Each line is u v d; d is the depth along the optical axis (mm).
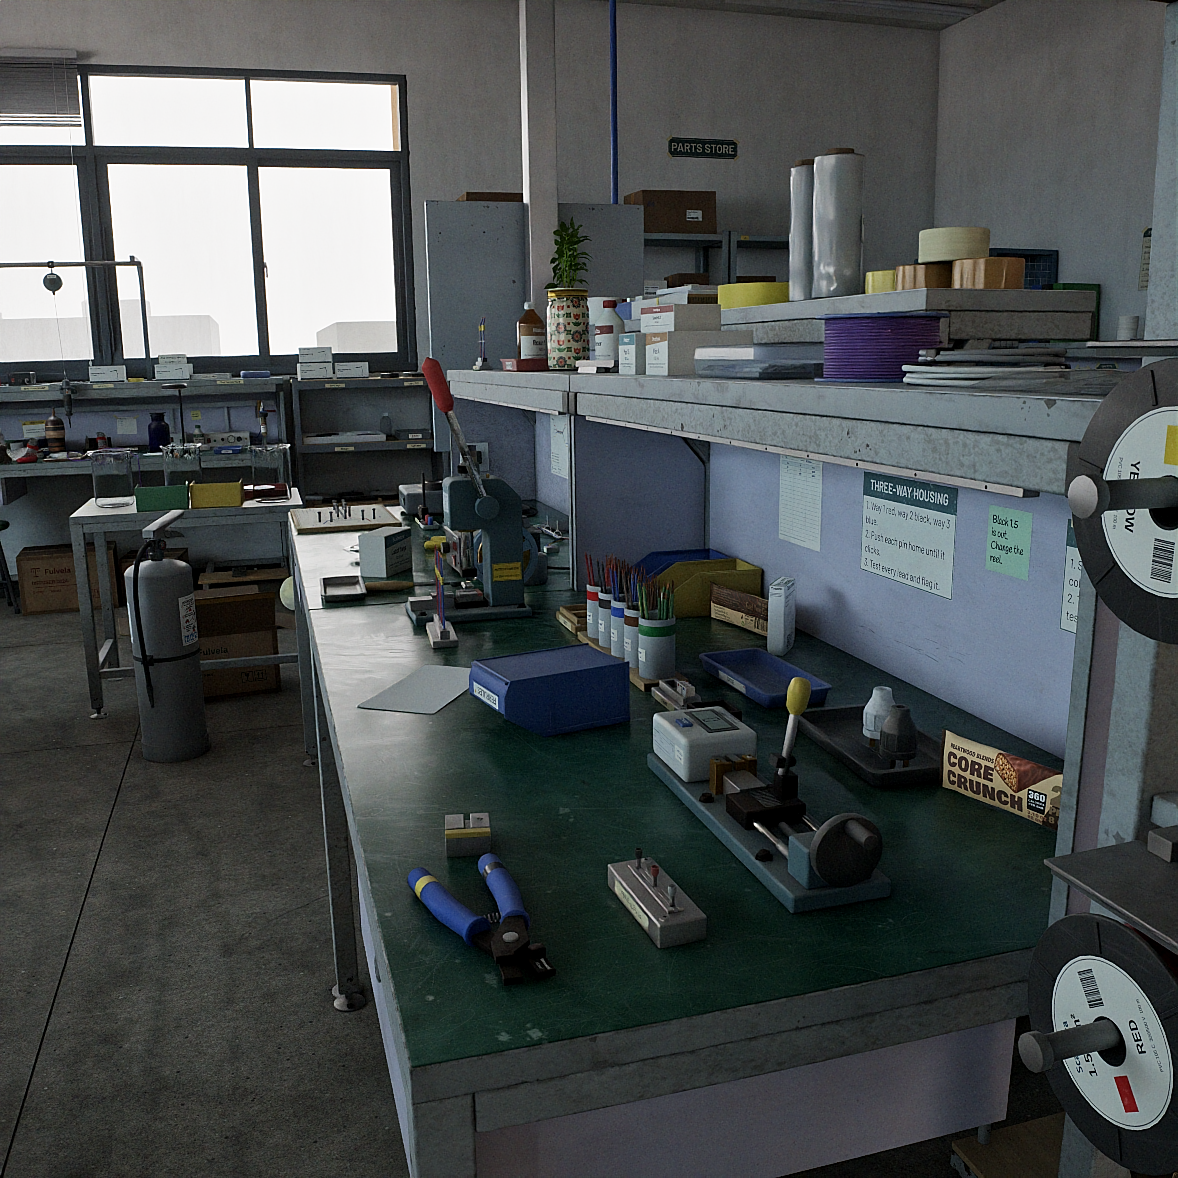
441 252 3270
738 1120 808
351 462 6217
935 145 6809
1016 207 6144
